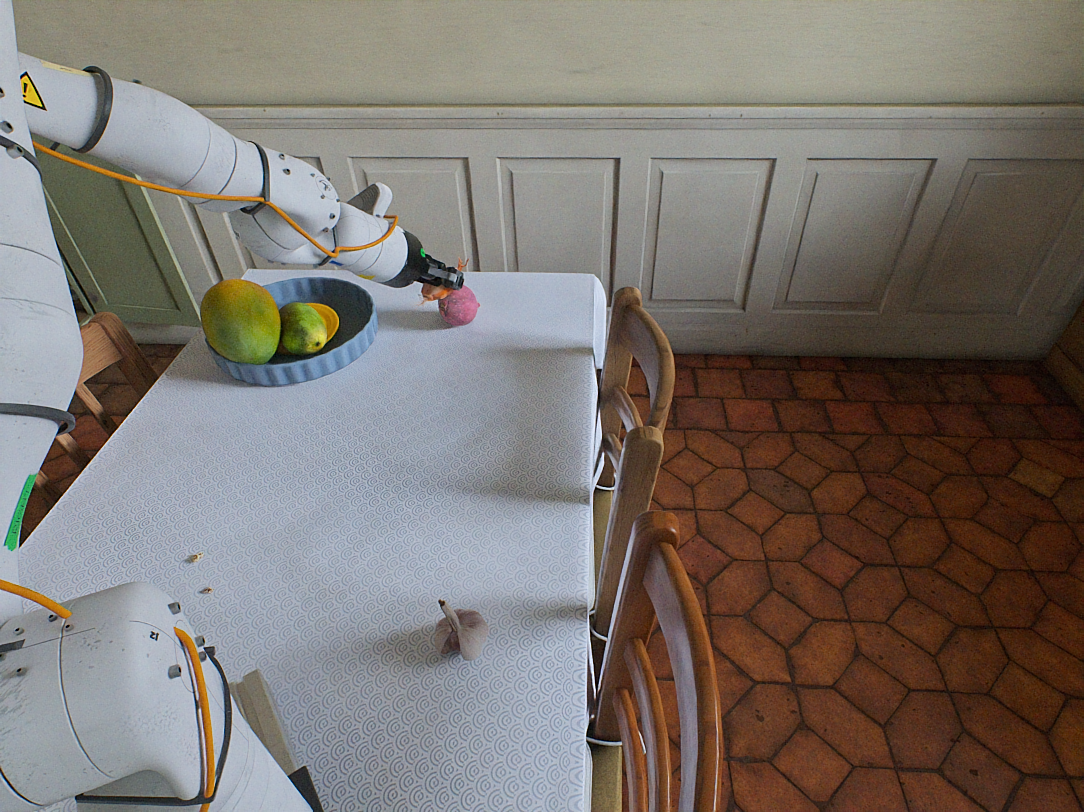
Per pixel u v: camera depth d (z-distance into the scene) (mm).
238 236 642
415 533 820
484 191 2037
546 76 1829
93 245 2187
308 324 1054
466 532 820
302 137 1958
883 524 1793
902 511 1827
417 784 602
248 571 782
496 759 617
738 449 2020
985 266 2110
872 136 1864
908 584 1648
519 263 2198
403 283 839
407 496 867
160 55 1850
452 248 2175
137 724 298
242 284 1024
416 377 1059
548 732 634
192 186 544
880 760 1338
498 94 1867
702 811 449
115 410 2215
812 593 1633
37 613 318
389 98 1891
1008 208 1981
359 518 840
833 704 1425
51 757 288
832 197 1990
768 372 2306
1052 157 1874
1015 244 2055
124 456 933
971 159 1899
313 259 707
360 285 1281
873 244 2082
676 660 581
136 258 2190
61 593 763
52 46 1851
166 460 926
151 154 506
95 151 489
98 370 1034
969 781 1305
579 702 655
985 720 1394
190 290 2344
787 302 2243
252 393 1035
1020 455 1983
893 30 1709
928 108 1794
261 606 745
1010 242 2052
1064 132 1828
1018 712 1406
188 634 353
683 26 1730
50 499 947
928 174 1934
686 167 1961
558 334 1143
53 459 2045
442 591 756
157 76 1888
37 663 293
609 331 1057
